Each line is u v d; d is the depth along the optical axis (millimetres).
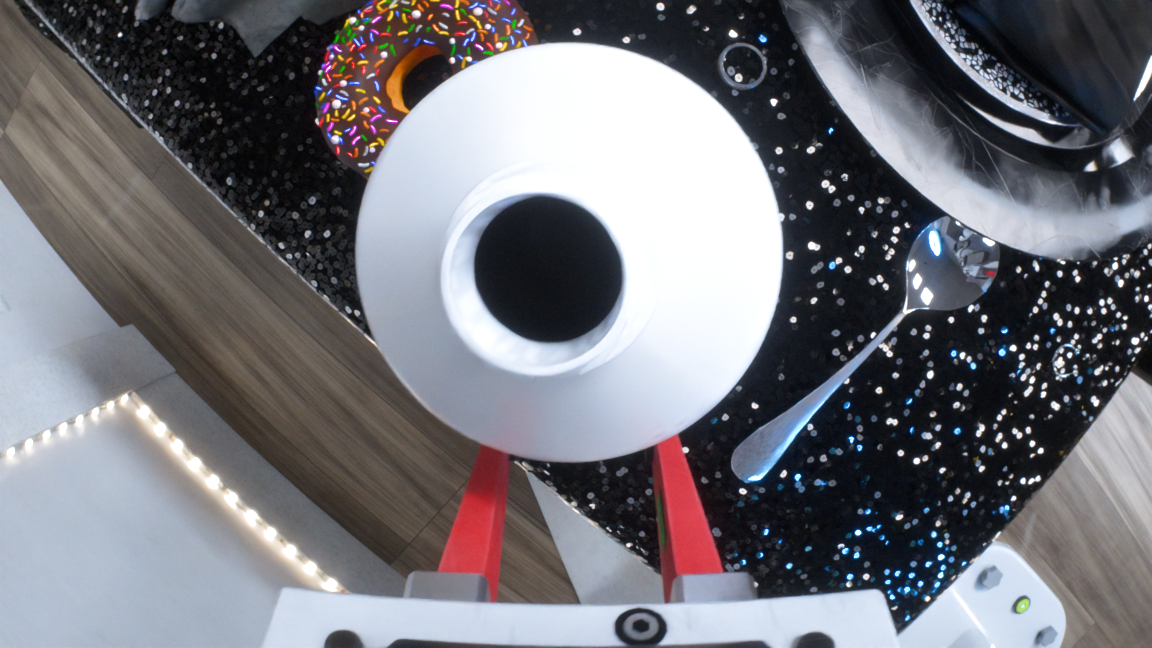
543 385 119
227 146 351
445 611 111
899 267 338
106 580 732
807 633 103
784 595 376
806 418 351
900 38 309
